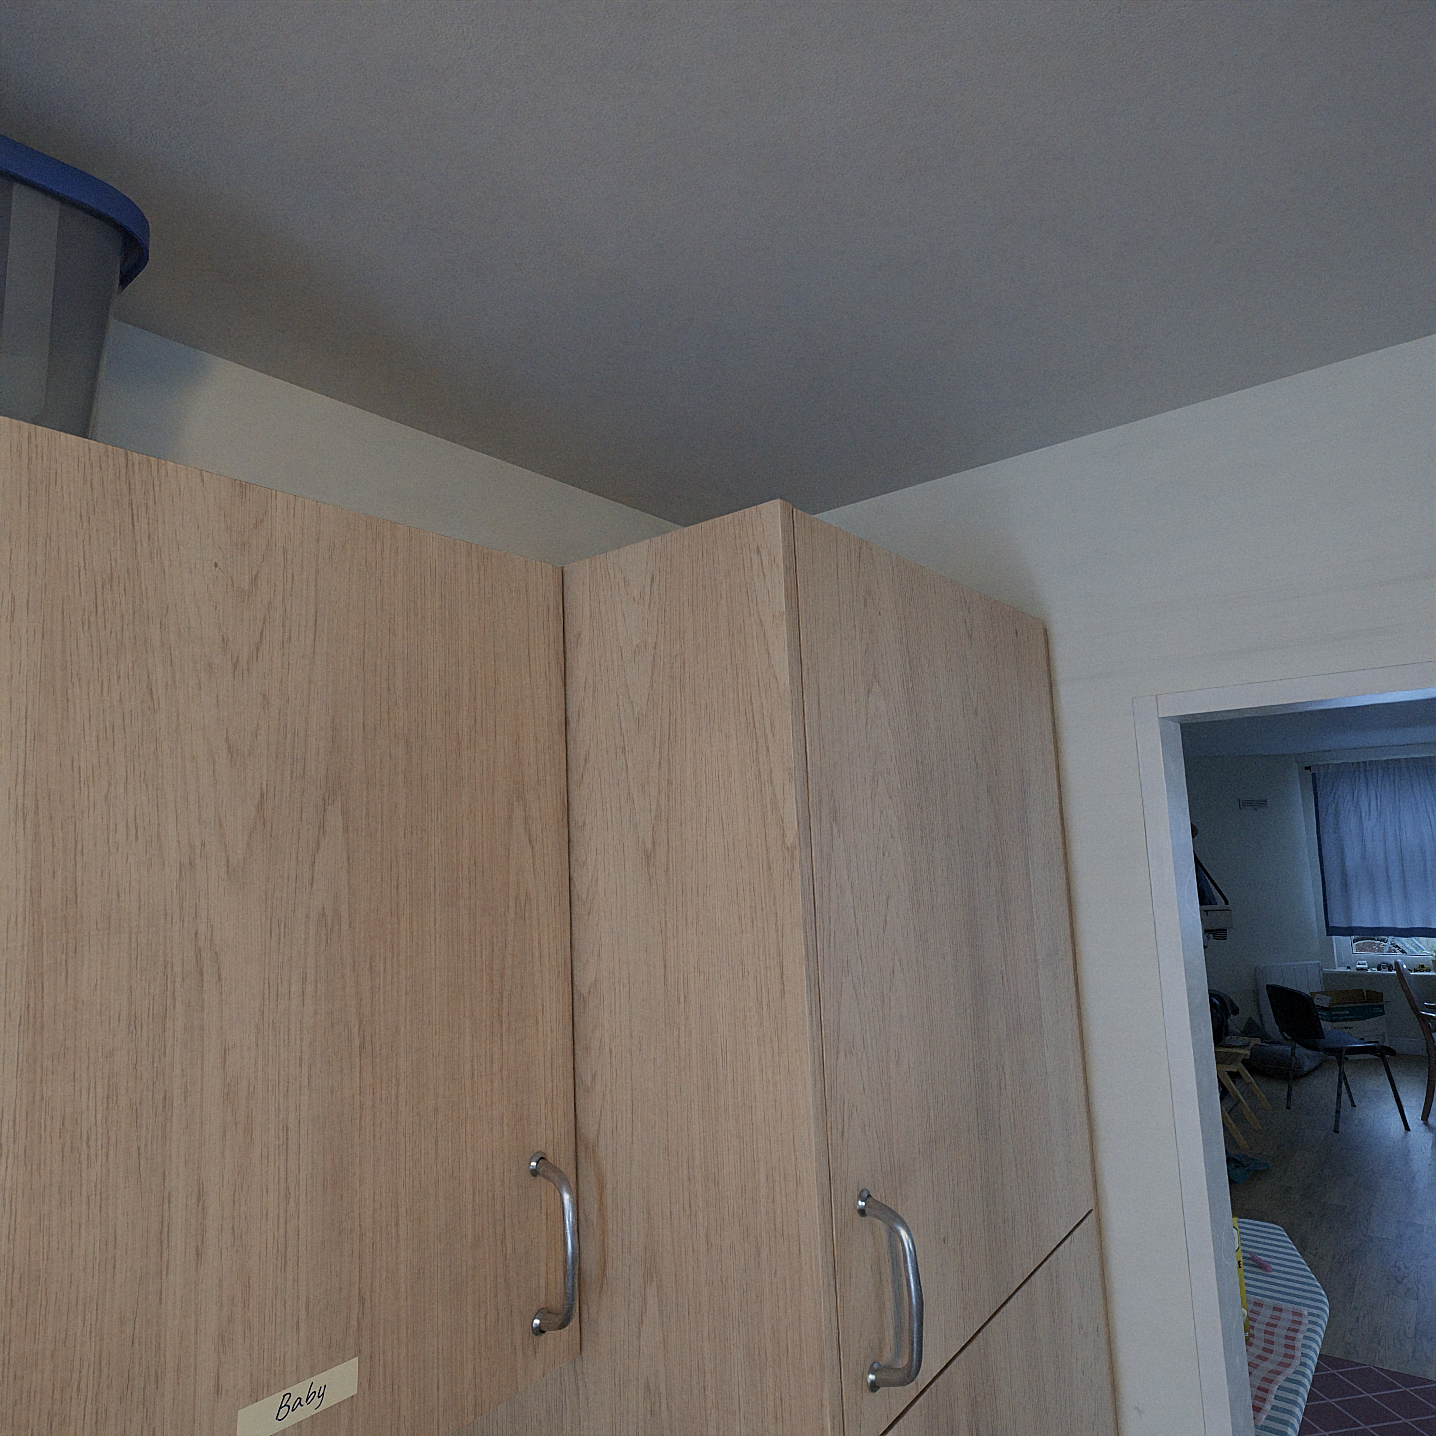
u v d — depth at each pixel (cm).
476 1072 77.9
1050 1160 106.2
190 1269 59.6
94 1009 57.1
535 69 65.2
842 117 70.8
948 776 96.3
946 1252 84.7
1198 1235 114.9
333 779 70.9
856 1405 71.0
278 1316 63.4
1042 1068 107.4
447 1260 73.9
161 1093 59.4
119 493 61.4
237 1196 62.3
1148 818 121.7
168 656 62.6
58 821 56.7
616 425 120.8
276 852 66.9
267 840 66.4
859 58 65.5
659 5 60.7
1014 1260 95.8
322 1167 66.9
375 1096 70.7
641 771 84.0
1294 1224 435.7
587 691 89.0
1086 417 124.5
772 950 74.0
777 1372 71.0
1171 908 119.3
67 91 65.4
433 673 78.9
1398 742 717.4
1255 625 115.7
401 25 61.3
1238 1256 181.0
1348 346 108.7
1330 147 76.2
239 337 96.8
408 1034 73.4
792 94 68.4
